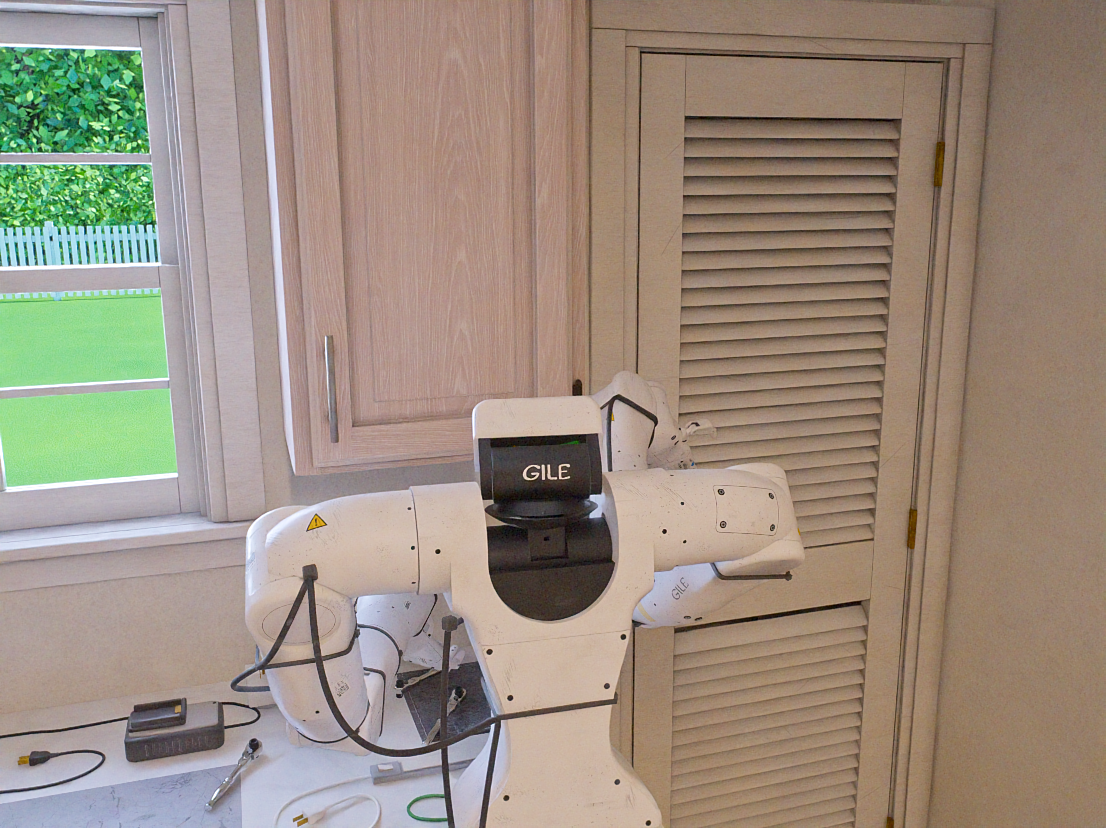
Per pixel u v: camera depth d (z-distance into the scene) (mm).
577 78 1529
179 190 1718
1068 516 1995
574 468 955
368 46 1410
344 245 1463
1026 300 2059
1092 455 1928
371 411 1524
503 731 956
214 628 1858
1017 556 2135
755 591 2204
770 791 2343
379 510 918
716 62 1927
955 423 2252
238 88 1683
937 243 2150
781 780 2339
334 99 1411
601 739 966
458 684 1855
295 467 1521
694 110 1933
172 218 1774
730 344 2082
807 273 2097
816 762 2378
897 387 2207
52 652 1779
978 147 2122
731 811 2324
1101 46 1840
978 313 2193
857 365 2168
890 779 2440
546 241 1545
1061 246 1962
